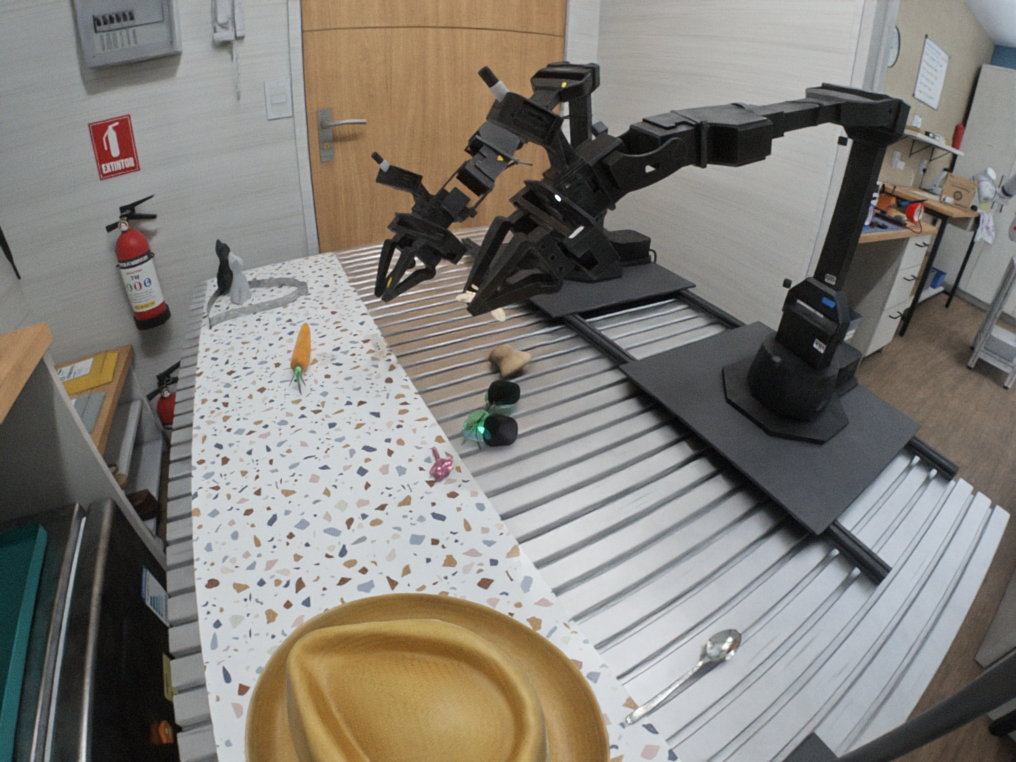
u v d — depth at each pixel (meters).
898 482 0.556
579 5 1.429
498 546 0.477
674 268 1.570
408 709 0.241
